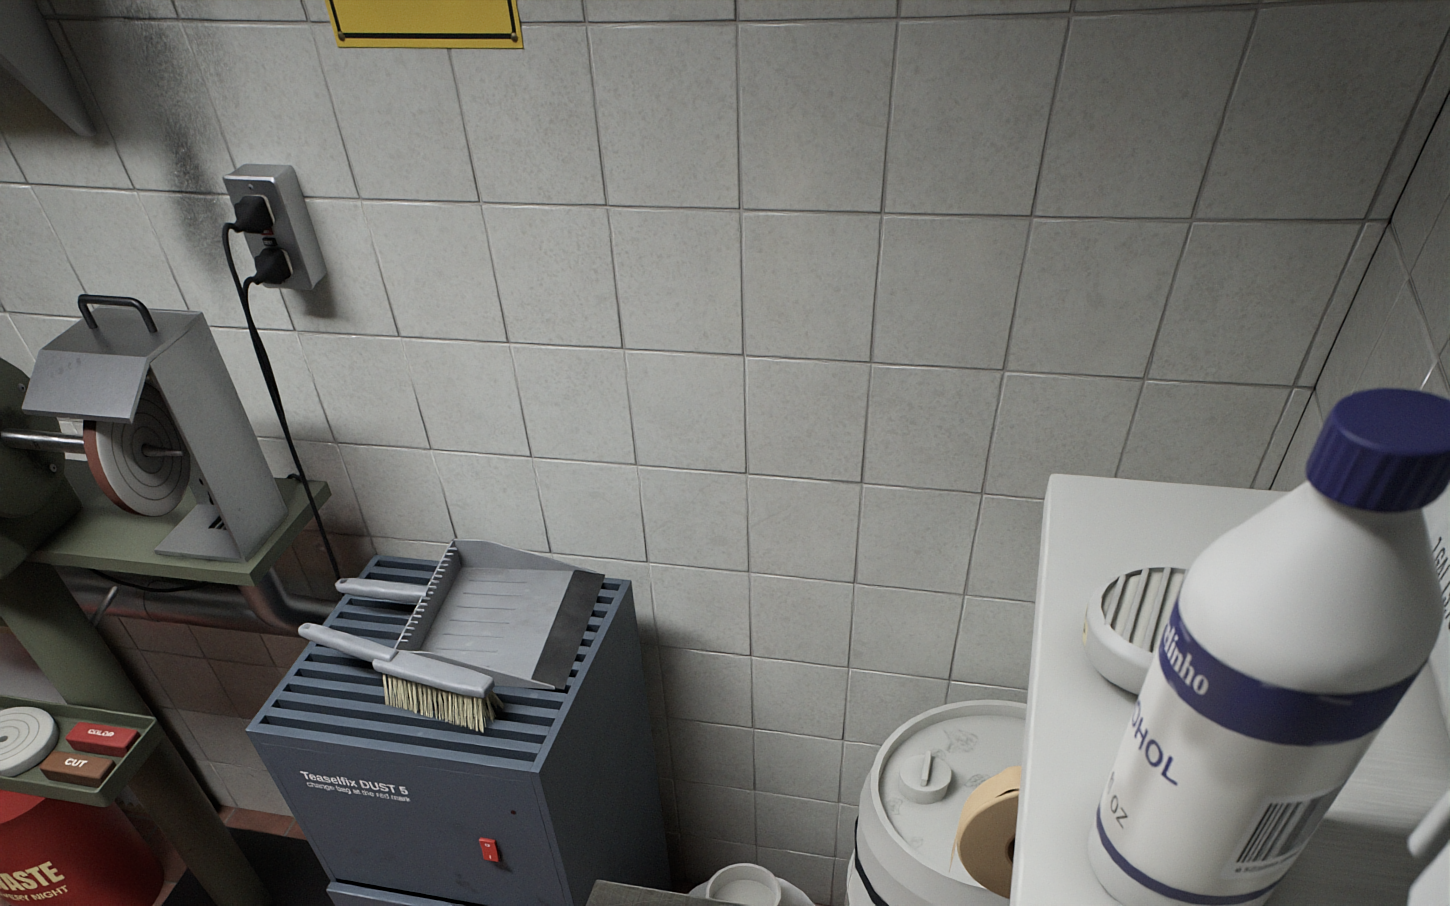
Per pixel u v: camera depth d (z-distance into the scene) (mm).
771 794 1804
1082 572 505
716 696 1647
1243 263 999
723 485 1339
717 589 1477
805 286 1116
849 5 921
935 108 963
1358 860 387
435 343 1279
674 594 1504
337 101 1089
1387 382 880
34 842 1855
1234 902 354
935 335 1123
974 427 1193
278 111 1112
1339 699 278
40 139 1206
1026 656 1433
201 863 1885
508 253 1168
